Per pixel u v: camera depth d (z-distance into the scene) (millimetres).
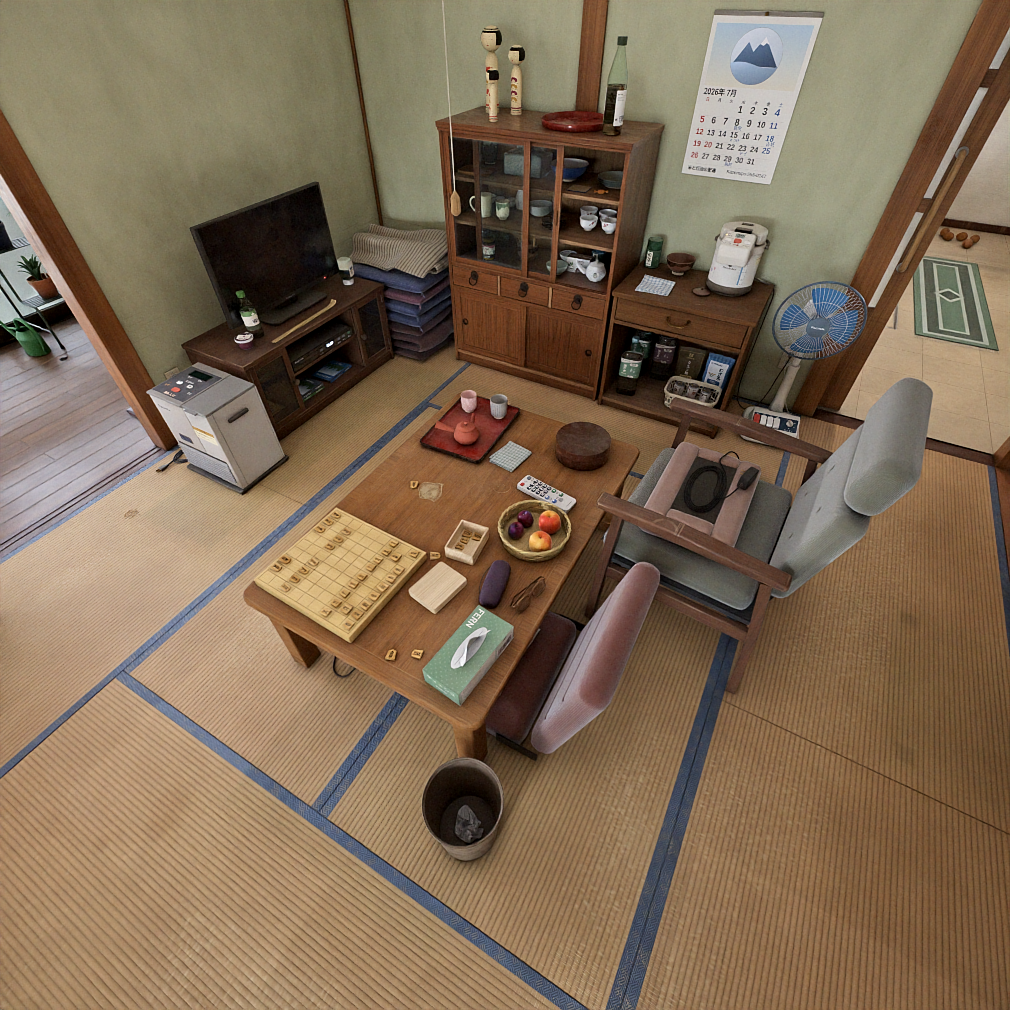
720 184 2517
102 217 2211
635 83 2432
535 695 1756
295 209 2689
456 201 1147
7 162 1892
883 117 2108
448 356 3478
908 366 3363
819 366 2799
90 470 2710
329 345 2958
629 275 2735
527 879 1488
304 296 2961
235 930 1413
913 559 2278
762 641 2006
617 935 1402
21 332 3404
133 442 2866
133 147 2220
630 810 1608
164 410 2428
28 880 1493
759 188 2453
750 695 1859
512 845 1546
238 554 2316
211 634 2039
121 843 1555
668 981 1338
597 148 2262
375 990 1329
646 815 1599
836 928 1409
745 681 1895
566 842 1550
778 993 1321
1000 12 1800
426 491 1947
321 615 1541
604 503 1635
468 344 3324
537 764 1702
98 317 2312
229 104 2493
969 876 1488
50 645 2010
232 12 2368
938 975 1343
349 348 3221
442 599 1587
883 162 2191
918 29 1922
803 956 1370
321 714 1819
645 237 2834
